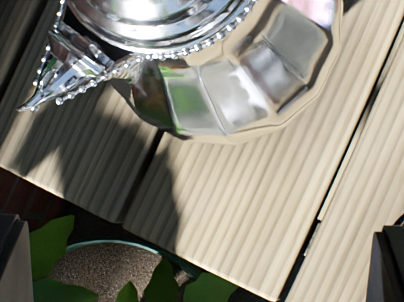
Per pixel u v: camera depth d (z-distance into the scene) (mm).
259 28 358
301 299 487
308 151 501
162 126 424
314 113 503
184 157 518
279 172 503
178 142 520
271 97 396
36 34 554
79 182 531
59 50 329
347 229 488
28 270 192
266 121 409
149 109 413
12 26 560
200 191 512
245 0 319
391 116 492
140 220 518
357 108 498
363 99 498
